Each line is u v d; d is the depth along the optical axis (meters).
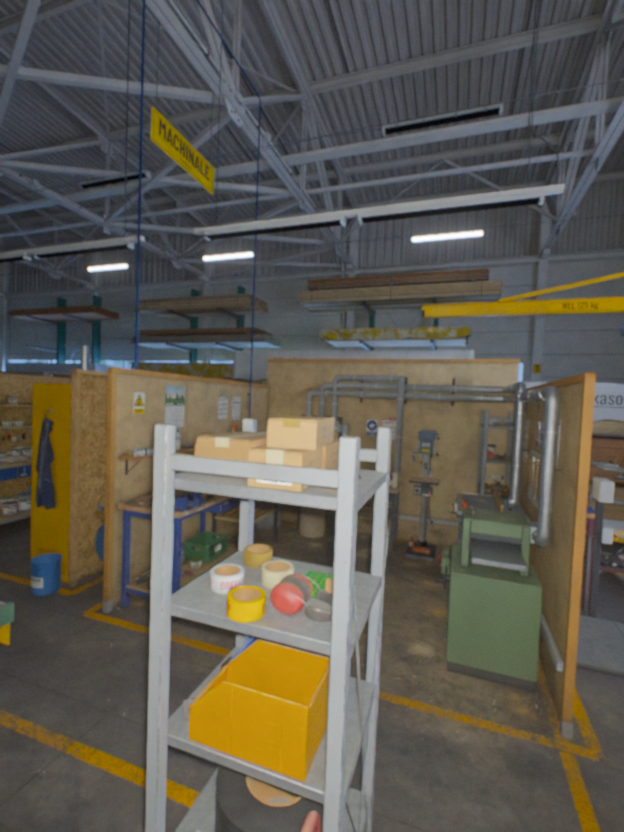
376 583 1.349
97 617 3.342
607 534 3.573
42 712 2.334
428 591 4.051
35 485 4.036
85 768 1.998
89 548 4.065
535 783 2.014
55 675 2.642
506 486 4.886
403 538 5.545
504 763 2.120
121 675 2.667
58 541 3.950
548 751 2.206
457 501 4.047
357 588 1.307
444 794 1.938
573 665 2.283
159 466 1.111
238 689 1.097
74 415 3.791
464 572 2.811
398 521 5.562
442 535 5.374
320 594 1.190
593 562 3.632
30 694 2.469
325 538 5.500
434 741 2.242
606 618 3.659
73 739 2.160
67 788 1.893
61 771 1.977
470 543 2.907
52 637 3.048
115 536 3.484
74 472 3.808
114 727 2.250
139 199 3.690
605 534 3.578
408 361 5.446
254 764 1.090
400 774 2.033
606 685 2.759
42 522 4.017
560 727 2.333
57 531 3.952
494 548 2.818
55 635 3.075
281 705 1.056
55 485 3.946
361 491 1.070
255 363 7.566
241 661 1.332
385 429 1.392
